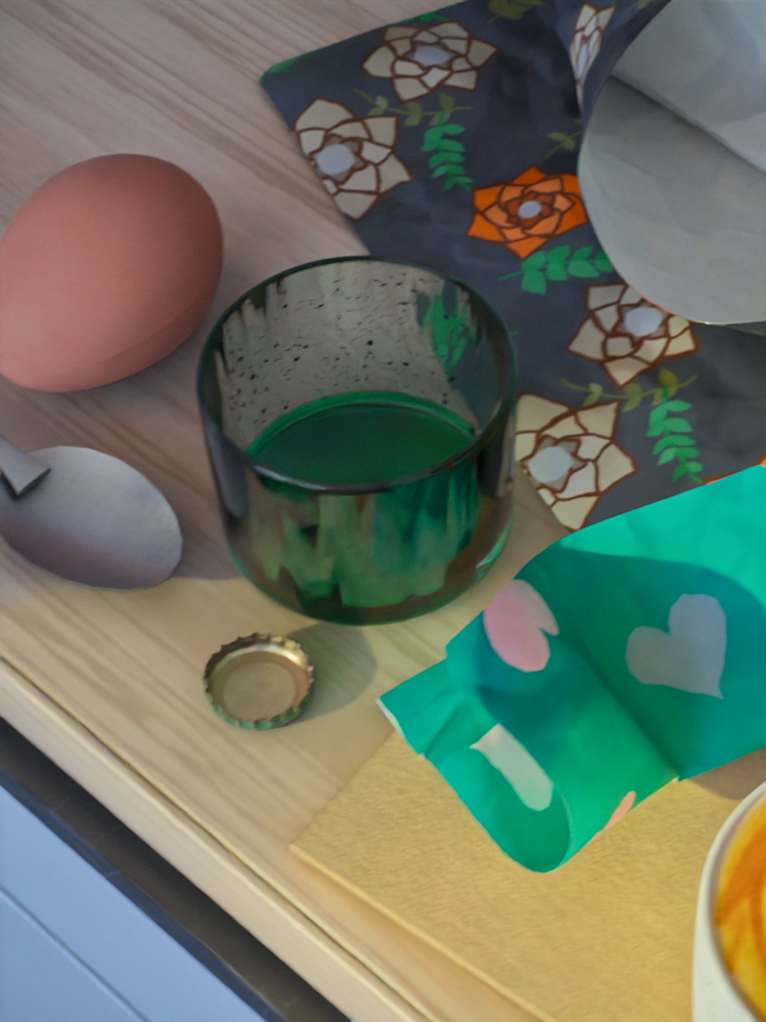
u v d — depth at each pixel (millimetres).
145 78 788
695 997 521
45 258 662
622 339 691
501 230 730
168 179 677
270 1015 617
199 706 629
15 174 761
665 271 691
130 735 624
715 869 509
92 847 643
